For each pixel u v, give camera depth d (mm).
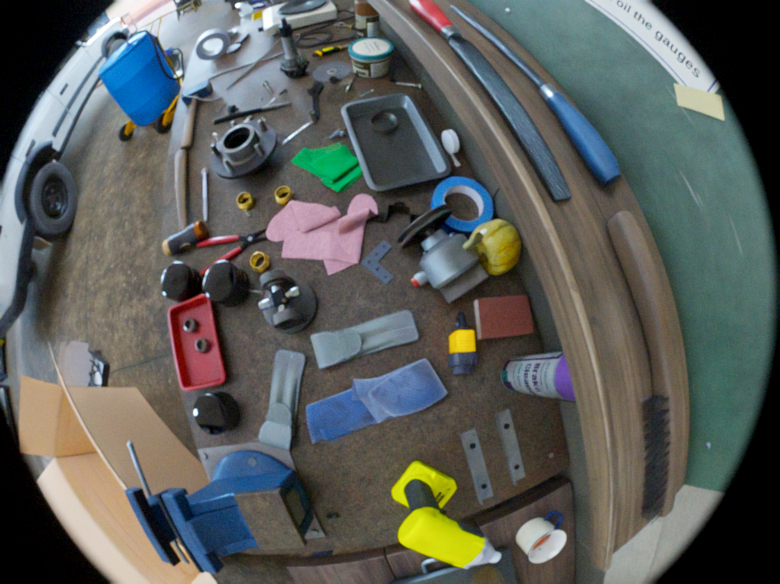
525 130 200
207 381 504
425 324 535
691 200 132
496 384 512
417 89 662
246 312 538
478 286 550
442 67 214
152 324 1424
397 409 475
